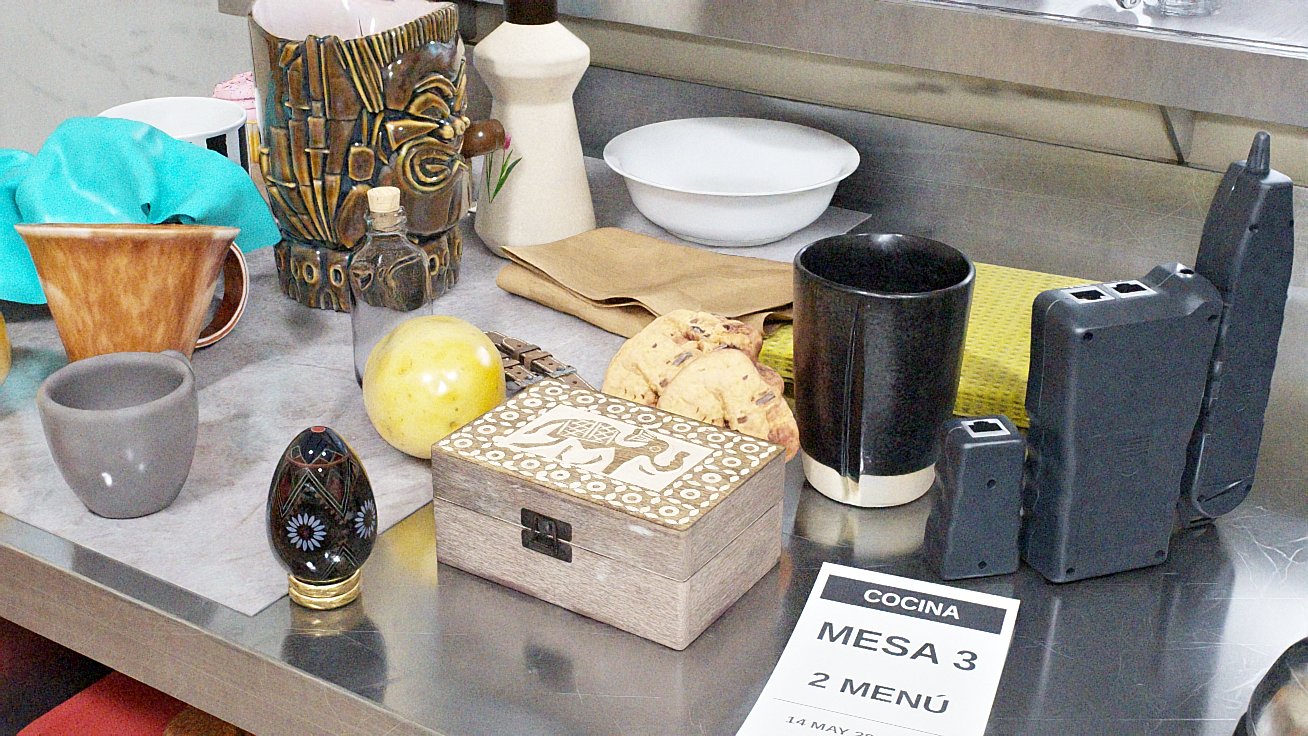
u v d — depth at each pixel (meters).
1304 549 0.671
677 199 0.955
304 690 0.587
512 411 0.662
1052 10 0.848
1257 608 0.630
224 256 0.782
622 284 0.907
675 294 0.860
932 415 0.674
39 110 1.670
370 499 0.611
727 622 0.617
